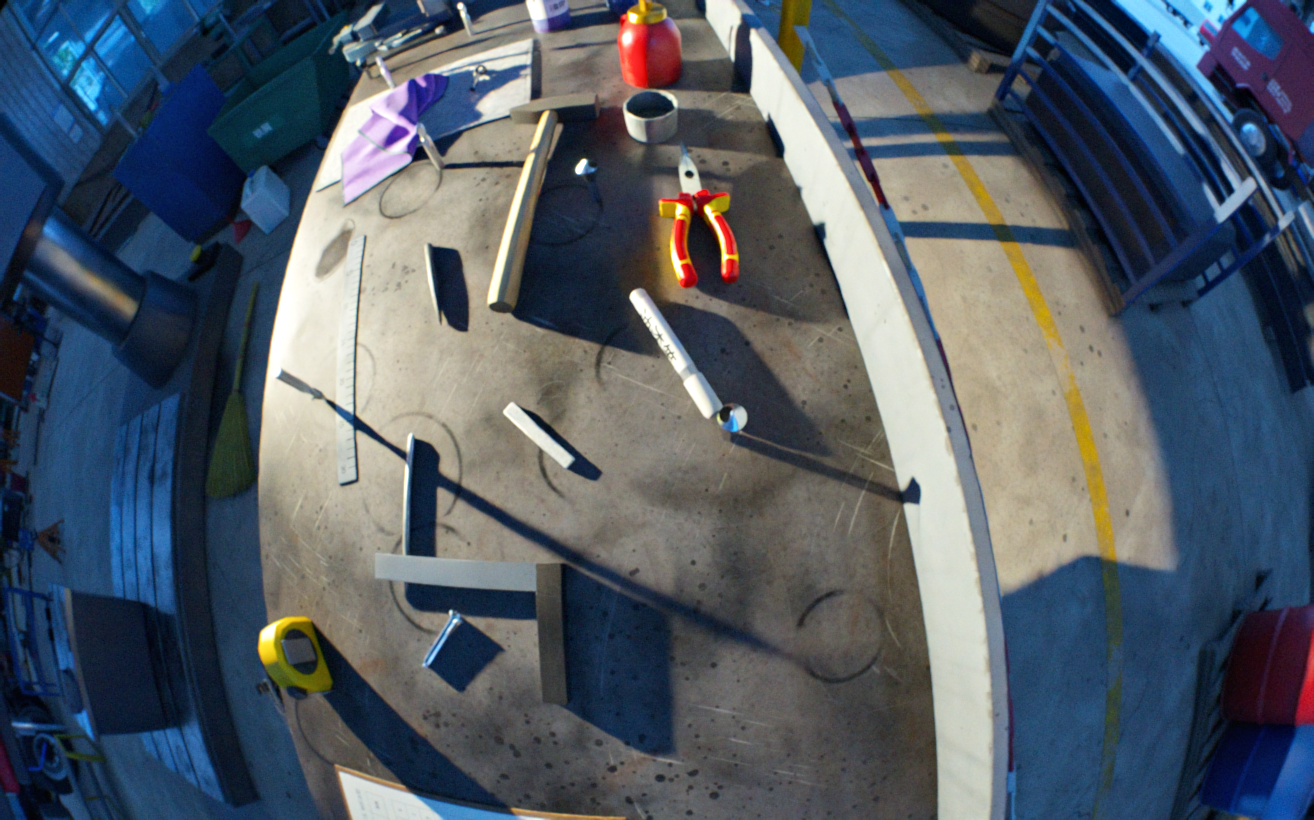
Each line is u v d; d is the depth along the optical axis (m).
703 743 0.336
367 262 0.488
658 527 0.390
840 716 0.336
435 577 0.375
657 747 0.337
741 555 0.380
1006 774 0.221
